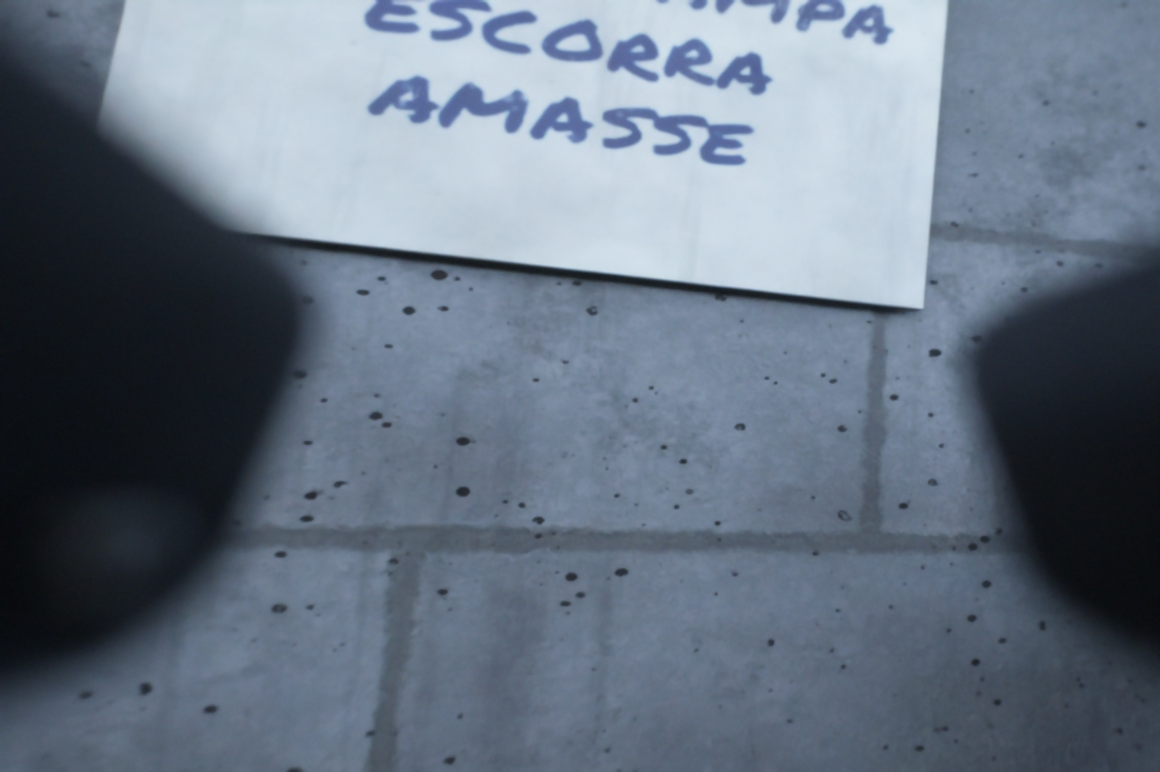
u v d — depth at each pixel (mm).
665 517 176
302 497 159
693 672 174
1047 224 208
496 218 166
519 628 166
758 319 186
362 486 162
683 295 182
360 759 156
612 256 171
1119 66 219
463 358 169
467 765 161
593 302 177
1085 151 213
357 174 160
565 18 174
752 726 176
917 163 191
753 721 176
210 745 151
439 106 165
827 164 185
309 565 158
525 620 166
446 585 163
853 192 186
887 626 186
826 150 186
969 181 203
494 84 168
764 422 184
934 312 197
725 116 180
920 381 194
